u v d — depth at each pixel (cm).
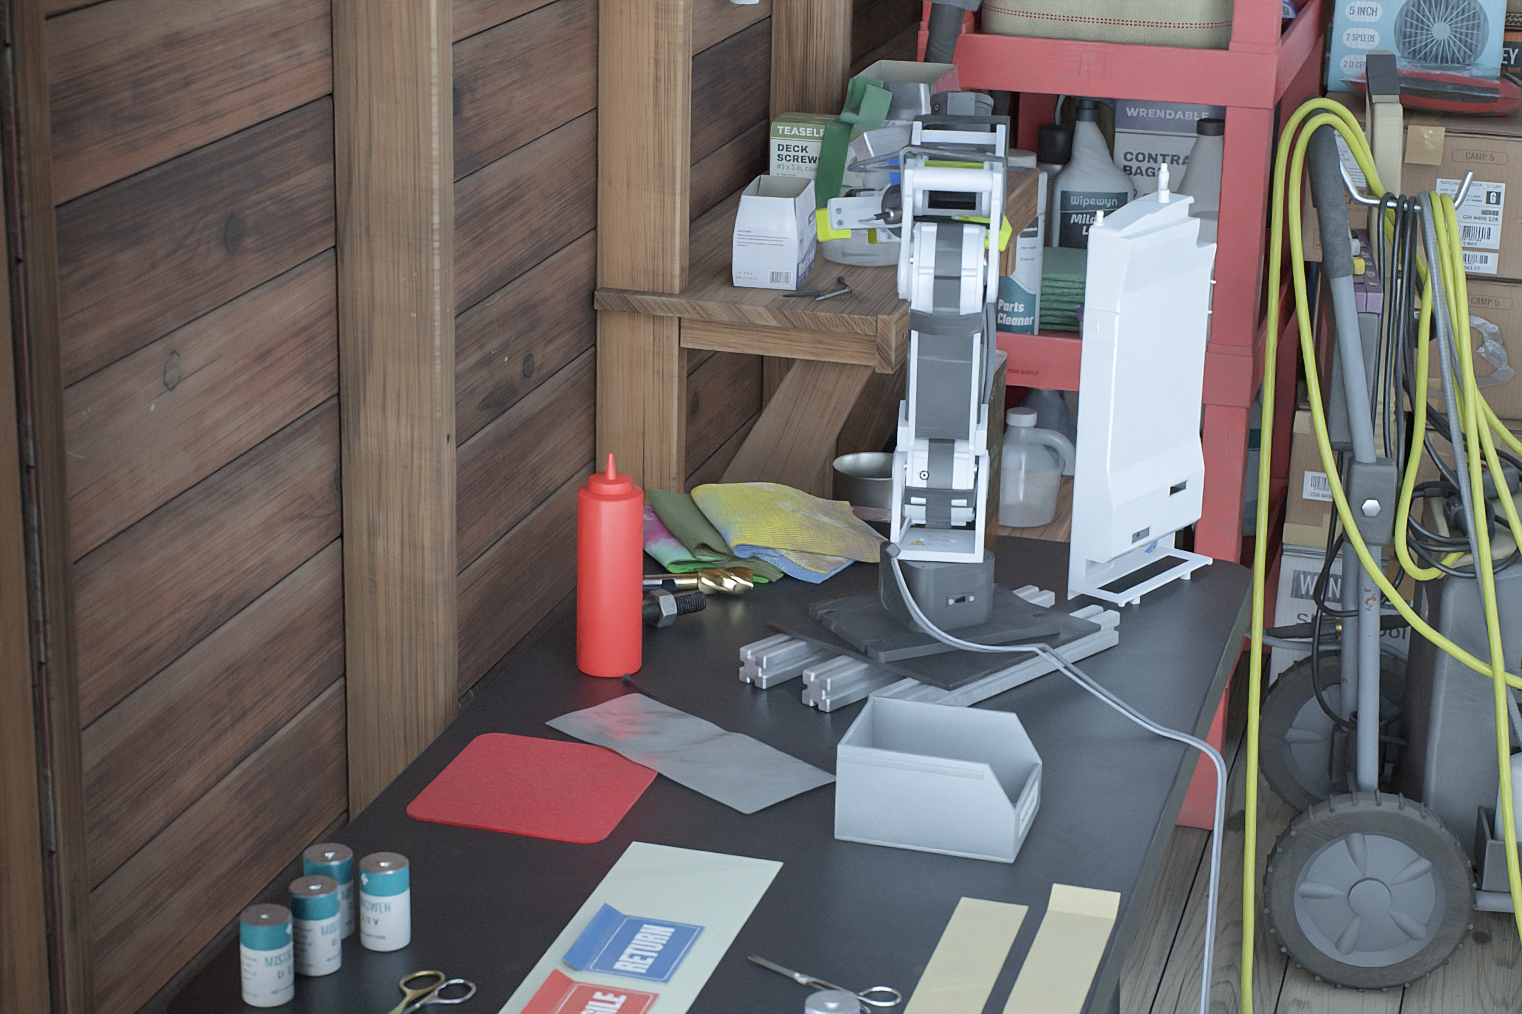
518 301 280.7
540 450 291.6
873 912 208.4
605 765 231.6
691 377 340.7
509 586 287.0
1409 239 349.1
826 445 305.0
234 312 220.6
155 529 211.7
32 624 177.2
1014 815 215.3
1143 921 375.5
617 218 299.5
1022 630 250.4
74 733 183.7
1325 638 394.4
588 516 246.0
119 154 200.2
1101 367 262.9
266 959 191.9
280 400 230.3
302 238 230.9
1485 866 350.4
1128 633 263.0
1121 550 268.3
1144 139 436.1
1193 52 371.5
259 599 231.1
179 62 207.4
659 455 305.9
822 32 355.0
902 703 226.2
